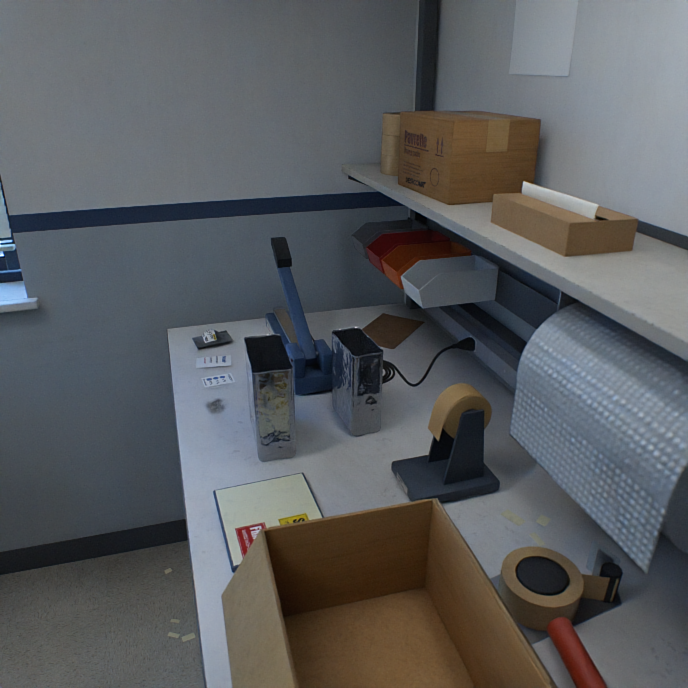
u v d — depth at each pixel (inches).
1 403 71.65
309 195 72.67
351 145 71.68
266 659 24.81
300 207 72.95
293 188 71.74
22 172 62.25
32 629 73.20
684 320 25.83
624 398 27.34
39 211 64.32
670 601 34.27
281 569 31.70
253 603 27.74
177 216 69.02
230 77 64.62
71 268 67.80
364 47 67.45
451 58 61.33
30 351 70.19
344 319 72.77
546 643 31.85
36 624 73.89
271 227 72.89
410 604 34.13
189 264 71.74
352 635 32.21
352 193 74.18
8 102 59.22
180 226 69.59
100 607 76.64
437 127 46.15
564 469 31.39
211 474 45.22
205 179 68.27
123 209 66.91
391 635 32.22
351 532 31.91
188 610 76.58
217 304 74.85
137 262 69.79
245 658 26.42
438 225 69.44
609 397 28.03
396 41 68.21
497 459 47.13
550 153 48.00
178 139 65.64
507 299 51.71
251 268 74.26
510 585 32.98
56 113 60.97
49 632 72.89
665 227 37.73
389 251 59.27
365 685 29.51
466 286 52.13
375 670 30.28
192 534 39.39
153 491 83.15
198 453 47.65
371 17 66.32
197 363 61.53
